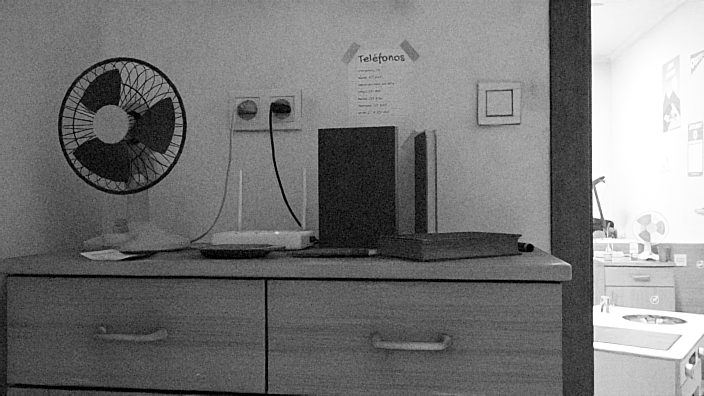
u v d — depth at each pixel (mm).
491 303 844
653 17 5530
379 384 866
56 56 1166
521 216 1193
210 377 901
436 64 1216
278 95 1251
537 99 1189
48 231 1139
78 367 931
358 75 1237
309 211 1253
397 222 1096
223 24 1279
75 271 920
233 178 1276
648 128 5817
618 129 6810
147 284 915
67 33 1201
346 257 936
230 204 1277
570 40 1171
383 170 1096
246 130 1264
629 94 6401
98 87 1055
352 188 1110
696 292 4299
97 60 1305
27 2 1086
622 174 6670
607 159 7103
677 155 5102
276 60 1263
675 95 5133
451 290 851
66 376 934
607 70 7103
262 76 1267
